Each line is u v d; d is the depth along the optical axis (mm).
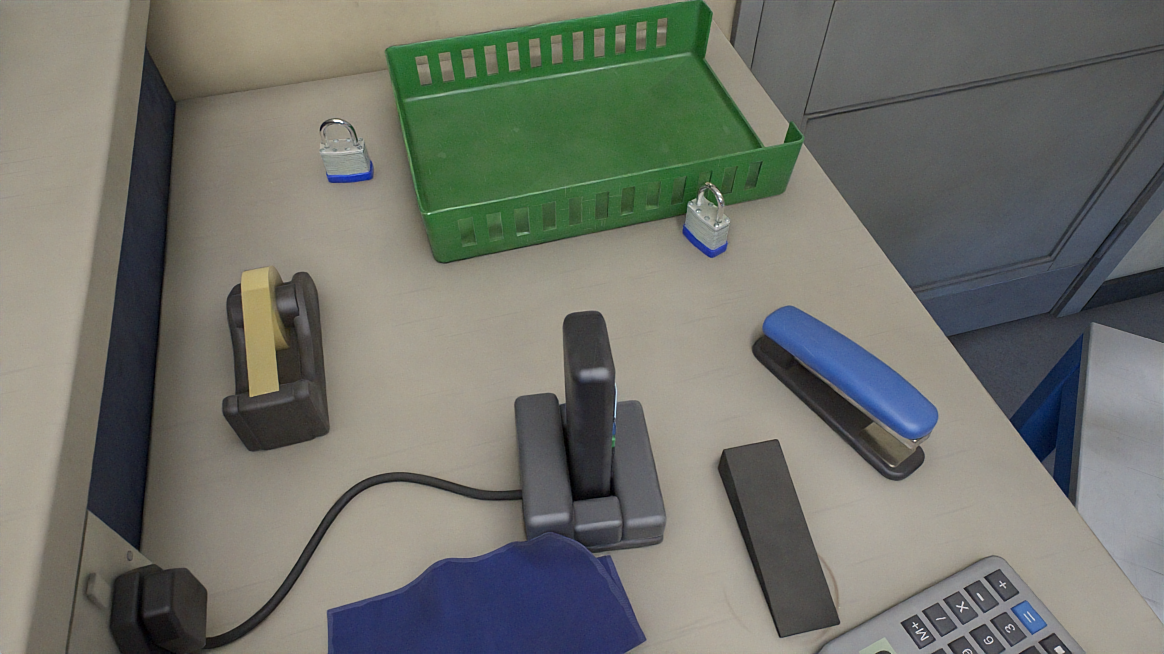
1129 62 1222
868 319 628
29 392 346
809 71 1037
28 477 319
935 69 1100
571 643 459
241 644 470
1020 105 1227
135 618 374
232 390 586
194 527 517
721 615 479
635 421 521
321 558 503
